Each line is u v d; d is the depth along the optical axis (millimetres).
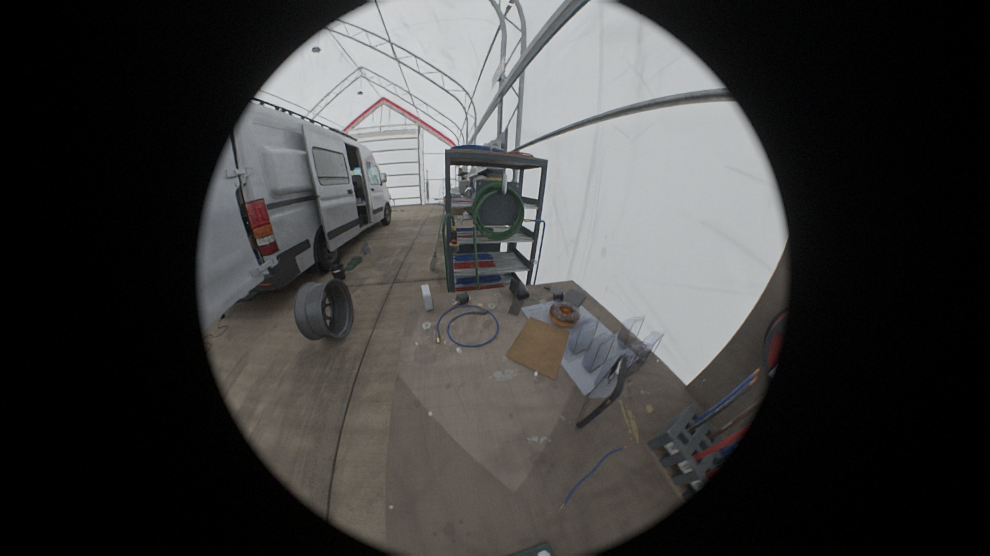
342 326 1445
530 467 206
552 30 568
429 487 169
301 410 714
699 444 138
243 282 871
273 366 892
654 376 338
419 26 1872
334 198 2226
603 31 494
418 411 281
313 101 4173
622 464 186
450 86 4046
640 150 634
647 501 118
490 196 927
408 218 6756
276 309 1487
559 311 523
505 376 369
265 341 1062
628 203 775
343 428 725
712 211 396
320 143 1712
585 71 761
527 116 1634
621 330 499
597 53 616
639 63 438
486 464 210
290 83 2545
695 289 492
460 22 1621
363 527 302
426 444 229
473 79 3188
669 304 605
